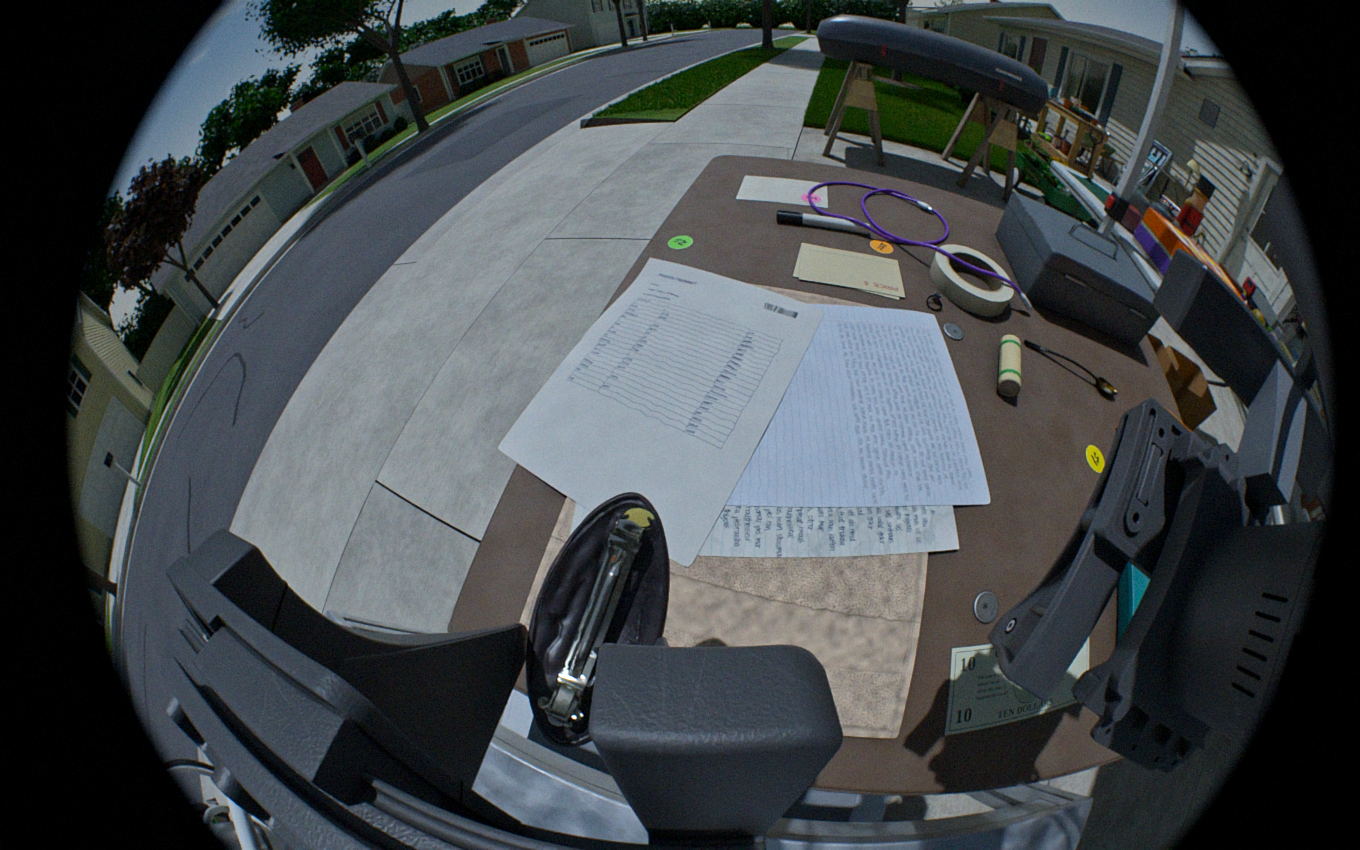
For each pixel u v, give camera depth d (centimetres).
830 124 242.0
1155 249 38.5
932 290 38.8
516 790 19.5
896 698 19.0
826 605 23.1
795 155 224.0
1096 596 6.7
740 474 28.5
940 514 25.3
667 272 41.9
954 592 22.5
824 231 45.9
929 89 437.7
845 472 27.9
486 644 9.5
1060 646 6.8
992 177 217.8
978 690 18.2
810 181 54.7
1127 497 6.6
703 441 30.2
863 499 26.6
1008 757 14.6
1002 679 18.2
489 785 19.5
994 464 27.2
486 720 8.5
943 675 19.5
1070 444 26.9
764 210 49.6
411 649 6.3
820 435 29.7
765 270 41.8
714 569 25.2
